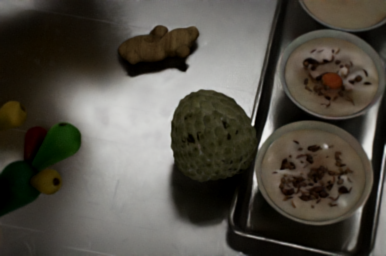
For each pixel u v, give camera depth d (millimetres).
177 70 1344
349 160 1240
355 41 1313
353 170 1234
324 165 1236
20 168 1117
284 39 1373
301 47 1310
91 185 1261
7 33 1360
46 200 1249
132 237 1230
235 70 1347
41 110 1307
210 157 1201
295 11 1395
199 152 1200
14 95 1316
